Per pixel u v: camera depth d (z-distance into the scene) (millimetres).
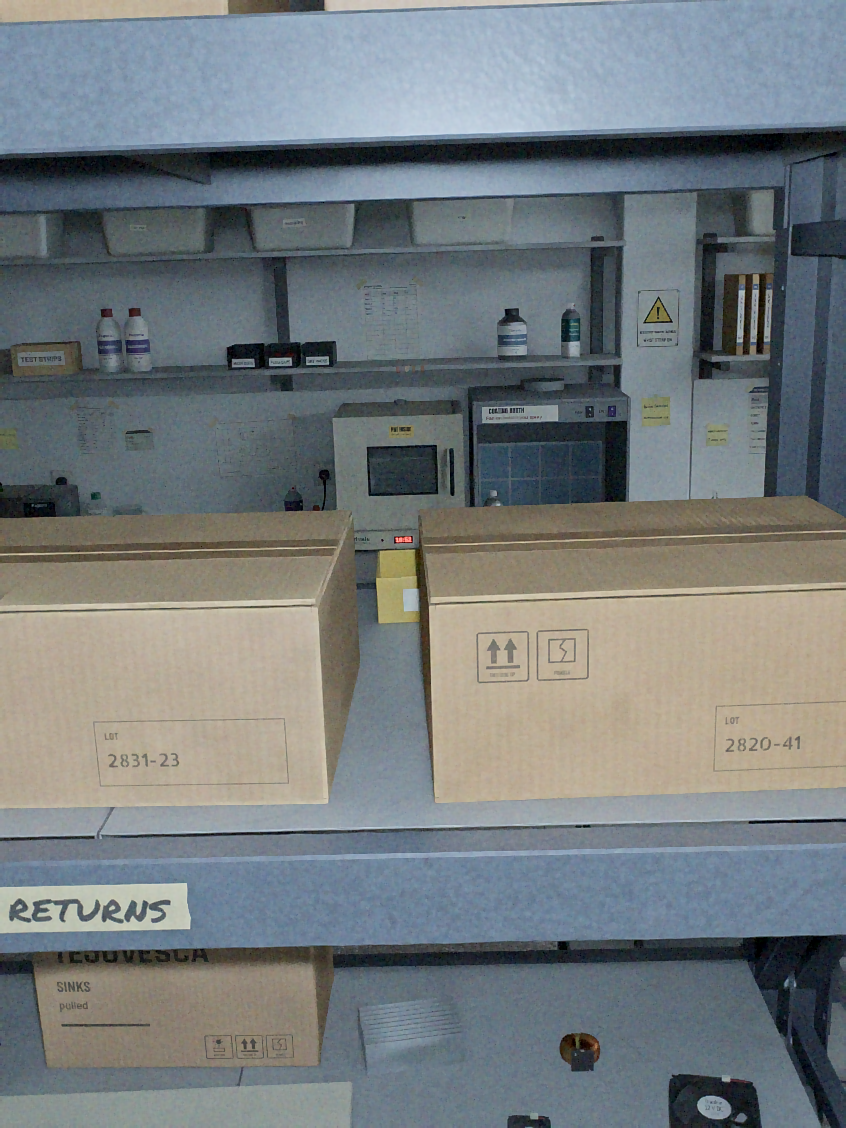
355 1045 1194
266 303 4124
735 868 669
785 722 719
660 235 3908
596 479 4142
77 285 4115
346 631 870
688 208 3885
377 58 561
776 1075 1131
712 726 718
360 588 1223
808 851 666
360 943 684
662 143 1099
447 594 698
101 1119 1037
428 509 940
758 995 1254
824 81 562
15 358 3906
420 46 560
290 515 933
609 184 1109
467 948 3183
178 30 559
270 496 4223
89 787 732
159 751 724
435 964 1330
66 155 594
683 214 3890
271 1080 1146
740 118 566
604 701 712
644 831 688
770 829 686
